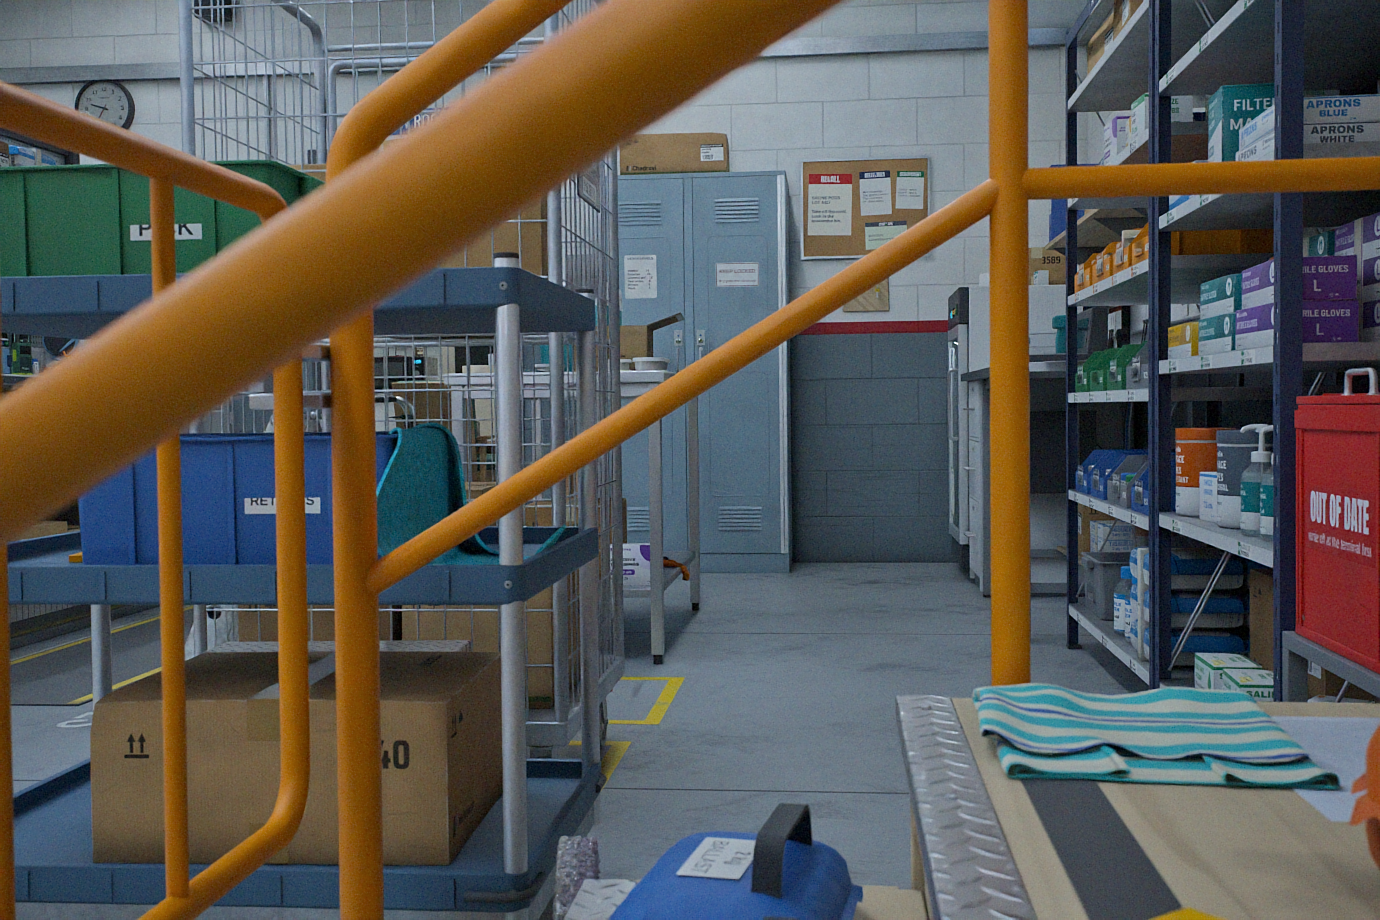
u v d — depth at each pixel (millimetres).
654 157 6616
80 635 4970
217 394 320
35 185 1740
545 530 2084
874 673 4073
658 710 3605
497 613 2671
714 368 1271
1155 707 1156
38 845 1801
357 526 1307
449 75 1289
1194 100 4270
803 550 6995
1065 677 3984
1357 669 1948
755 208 6512
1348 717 1153
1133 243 3506
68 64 7312
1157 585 3200
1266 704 1206
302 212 312
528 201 316
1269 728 1063
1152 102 3219
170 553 1039
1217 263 3219
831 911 1081
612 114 304
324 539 1674
